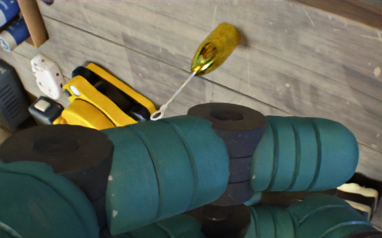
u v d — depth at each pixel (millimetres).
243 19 344
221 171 107
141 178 92
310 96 364
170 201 98
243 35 358
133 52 481
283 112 404
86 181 82
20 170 75
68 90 535
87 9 470
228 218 131
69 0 479
